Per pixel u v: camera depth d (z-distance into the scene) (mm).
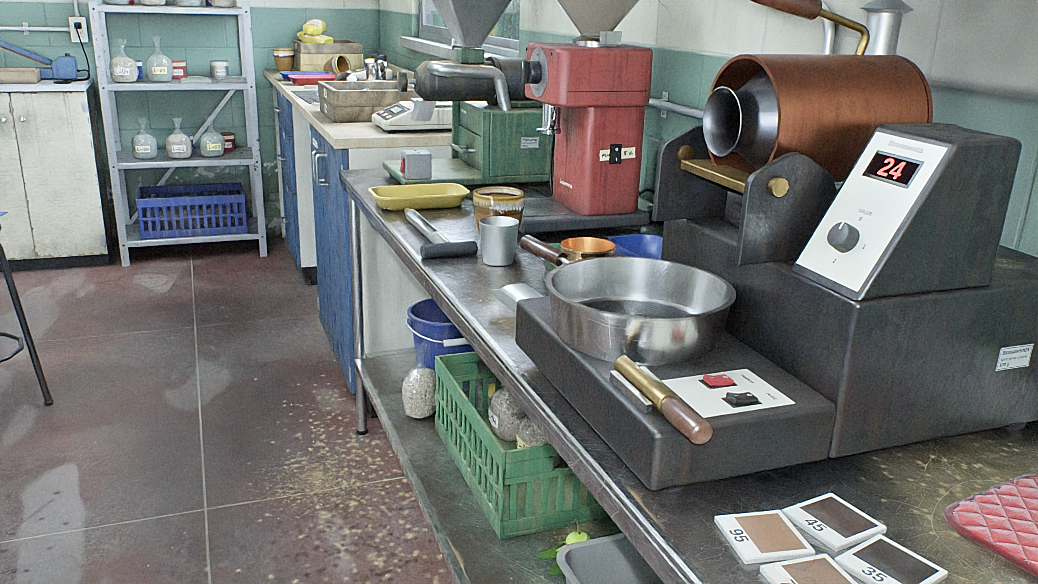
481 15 2177
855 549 809
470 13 2164
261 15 4419
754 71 1082
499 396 2121
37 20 4090
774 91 1008
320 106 2989
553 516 1790
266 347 3326
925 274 901
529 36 2657
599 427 971
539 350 1126
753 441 895
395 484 2433
